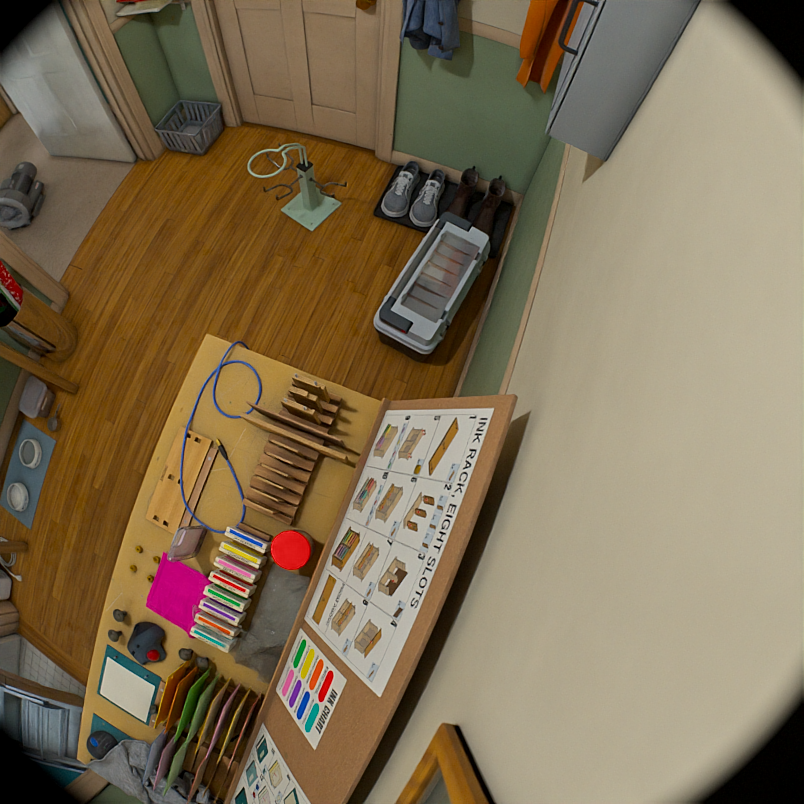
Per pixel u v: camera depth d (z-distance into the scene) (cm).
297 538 84.9
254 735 71.3
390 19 128.0
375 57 153.4
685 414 25.0
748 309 20.5
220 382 101.1
